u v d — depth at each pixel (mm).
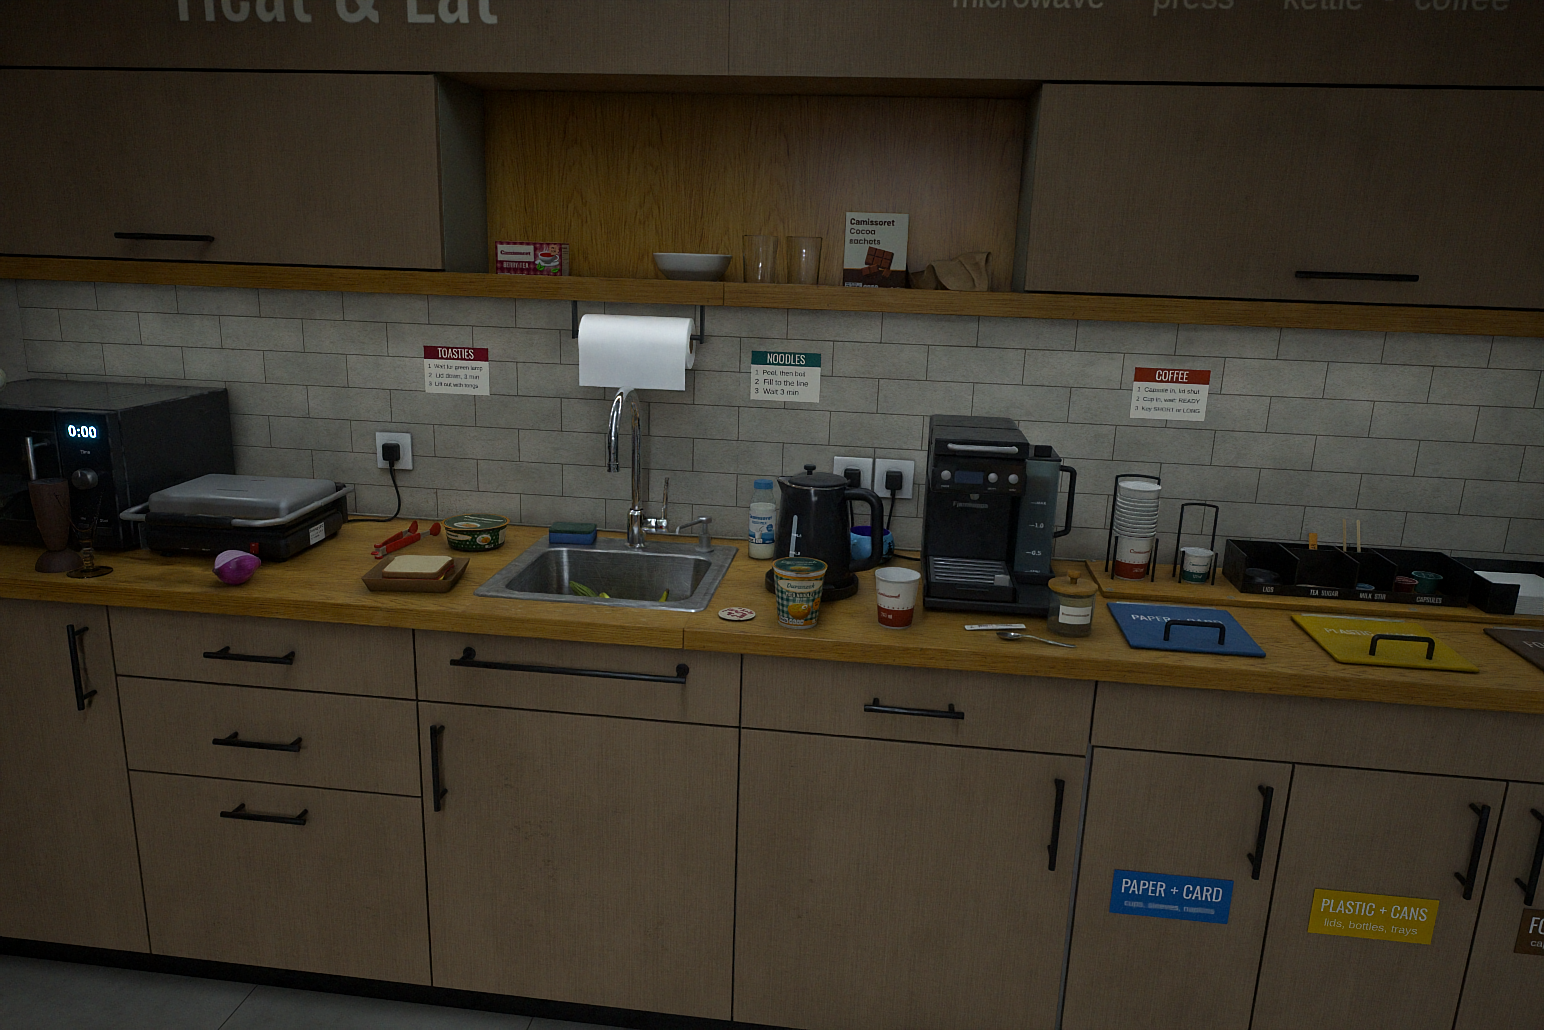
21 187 2164
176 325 2448
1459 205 1844
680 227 2261
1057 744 1823
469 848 2021
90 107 2106
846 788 1893
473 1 1967
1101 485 2272
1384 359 2141
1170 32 1836
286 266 2138
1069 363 2219
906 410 2285
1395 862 1798
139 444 2162
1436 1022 1859
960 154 2157
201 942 2154
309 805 2043
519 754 1959
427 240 2086
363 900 2080
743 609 1917
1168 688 1775
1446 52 1791
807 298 2021
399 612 1893
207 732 2032
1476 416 2145
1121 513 2119
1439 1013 1854
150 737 2051
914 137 2160
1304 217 1879
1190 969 1893
